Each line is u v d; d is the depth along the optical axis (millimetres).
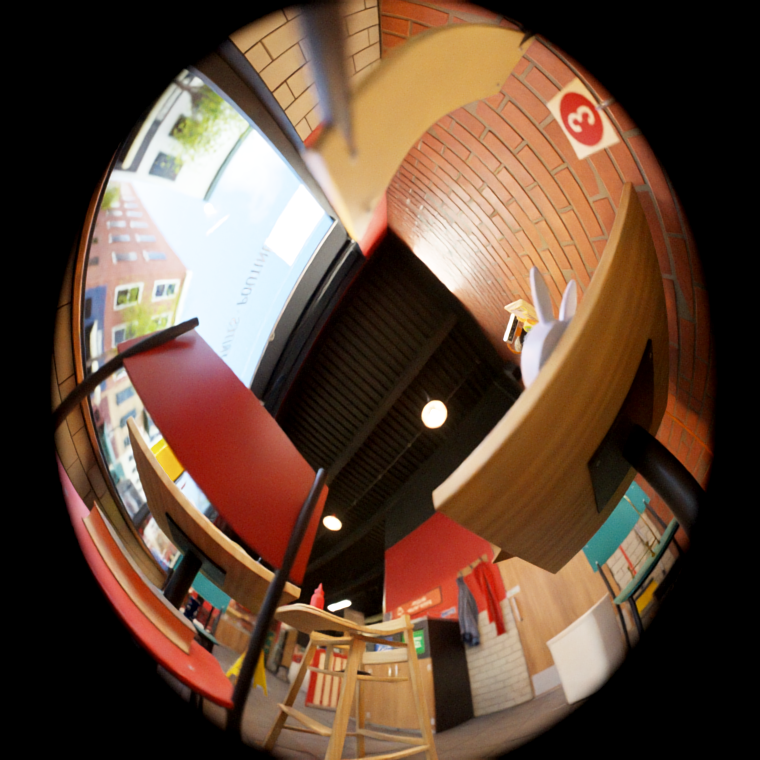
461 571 1840
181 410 165
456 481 236
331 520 2277
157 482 286
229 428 221
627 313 146
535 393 197
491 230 769
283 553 195
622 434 195
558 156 210
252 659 75
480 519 244
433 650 981
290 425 3855
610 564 536
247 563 345
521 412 204
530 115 170
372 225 1551
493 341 2241
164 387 155
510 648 771
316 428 3898
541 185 345
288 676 1889
